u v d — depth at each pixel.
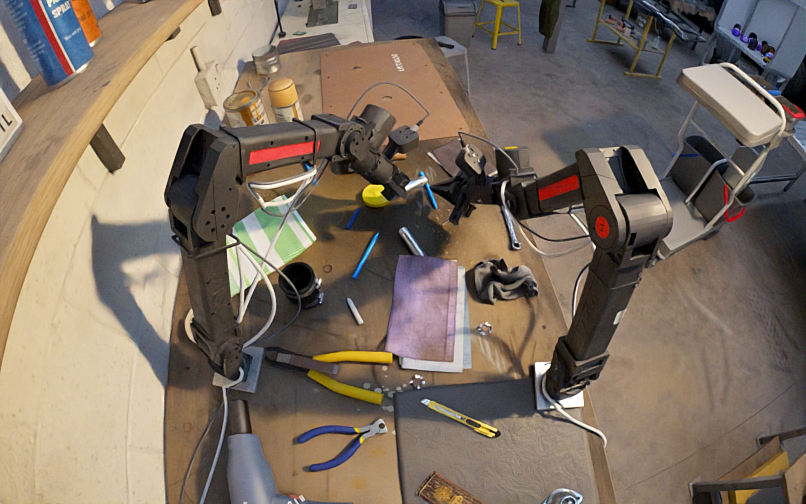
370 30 1.696
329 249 0.762
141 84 0.596
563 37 3.466
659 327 1.528
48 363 0.304
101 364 0.417
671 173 1.869
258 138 0.386
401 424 0.555
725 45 3.114
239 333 0.521
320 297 0.678
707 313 1.547
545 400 0.561
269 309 0.680
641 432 1.238
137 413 0.470
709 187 1.601
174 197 0.357
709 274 1.689
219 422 0.544
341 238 0.778
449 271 0.719
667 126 2.527
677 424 1.231
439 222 0.800
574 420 0.537
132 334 0.519
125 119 0.548
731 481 0.829
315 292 0.645
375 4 3.988
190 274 0.416
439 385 0.596
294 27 1.786
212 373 0.598
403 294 0.687
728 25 2.561
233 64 1.187
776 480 0.601
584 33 3.613
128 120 0.559
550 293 0.694
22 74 0.269
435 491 0.482
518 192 0.571
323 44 1.584
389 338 0.643
